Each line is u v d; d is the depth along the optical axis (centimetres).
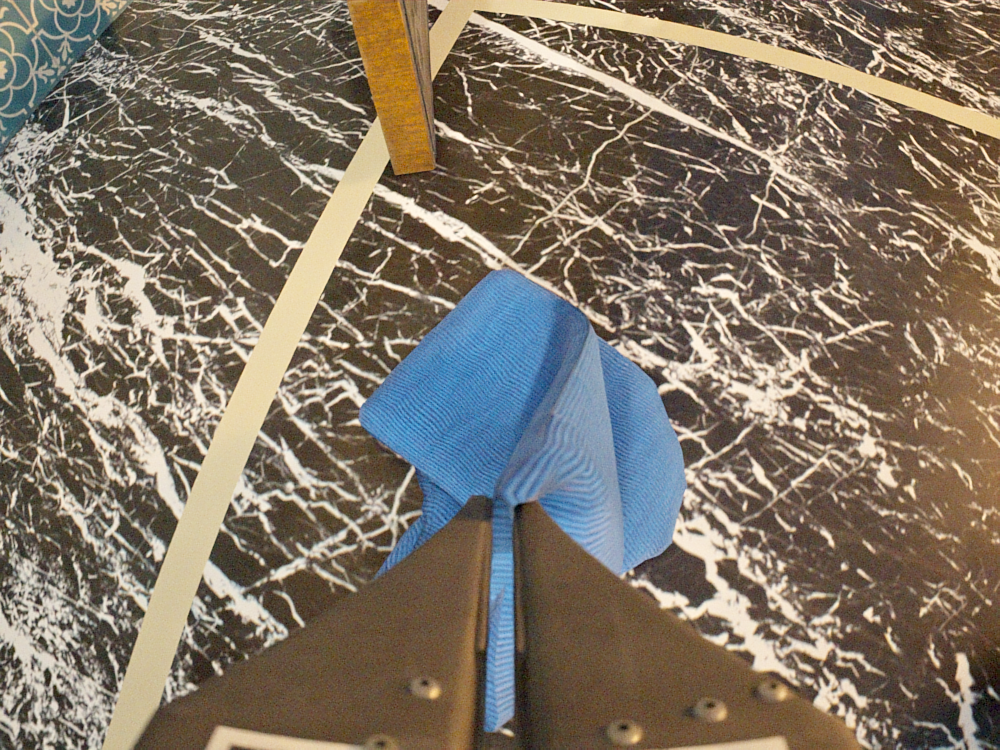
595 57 37.5
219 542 25.9
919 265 29.7
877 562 23.7
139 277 32.5
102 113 39.9
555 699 7.2
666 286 30.0
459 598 9.7
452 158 34.3
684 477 25.2
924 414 26.3
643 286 30.1
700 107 35.1
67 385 29.9
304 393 28.8
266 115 37.3
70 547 26.0
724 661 7.8
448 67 37.9
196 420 28.5
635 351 28.6
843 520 24.6
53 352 30.9
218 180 35.2
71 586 25.2
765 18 39.1
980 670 21.1
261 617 24.5
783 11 39.6
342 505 26.4
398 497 26.4
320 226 32.9
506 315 27.6
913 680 21.3
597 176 33.1
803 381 27.5
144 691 23.0
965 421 25.9
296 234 32.8
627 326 29.2
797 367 27.8
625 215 31.9
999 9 40.2
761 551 24.4
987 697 20.6
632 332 29.0
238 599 24.8
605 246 31.2
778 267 30.1
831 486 25.3
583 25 39.1
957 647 21.6
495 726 16.2
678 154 33.6
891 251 30.2
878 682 21.5
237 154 36.0
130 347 30.6
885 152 33.2
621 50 37.7
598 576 10.4
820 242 30.6
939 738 20.1
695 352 28.4
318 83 38.2
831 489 25.2
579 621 9.0
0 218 36.4
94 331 31.2
